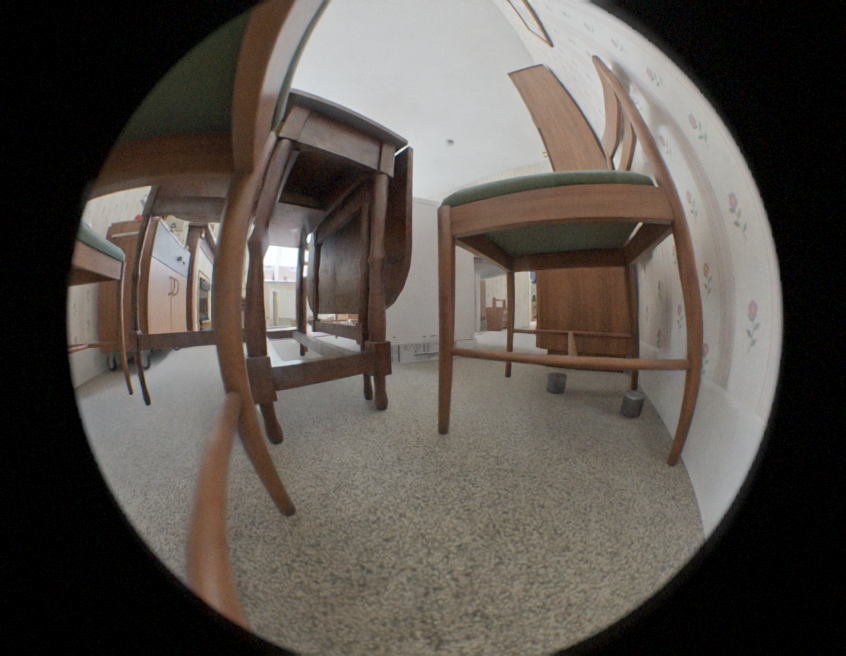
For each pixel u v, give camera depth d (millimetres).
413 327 911
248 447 115
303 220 625
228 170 88
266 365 256
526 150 1854
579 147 497
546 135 582
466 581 72
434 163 2387
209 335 336
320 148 293
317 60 521
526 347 1179
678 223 98
